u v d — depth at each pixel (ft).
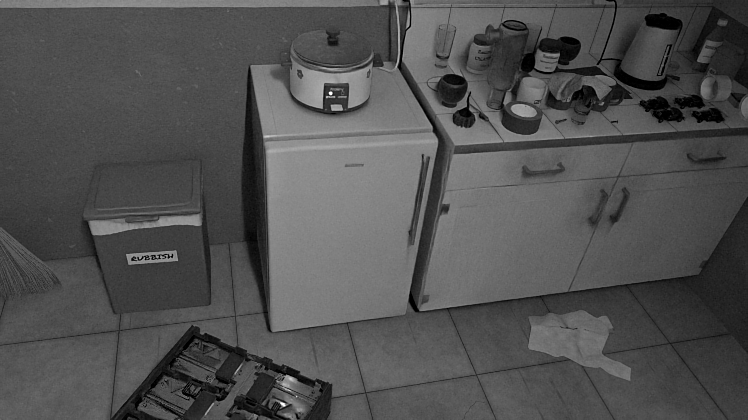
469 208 6.195
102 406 6.127
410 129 5.744
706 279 7.996
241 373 6.061
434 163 6.182
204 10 6.084
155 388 5.841
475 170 5.892
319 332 7.107
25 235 7.298
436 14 6.678
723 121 6.416
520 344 7.239
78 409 6.078
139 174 6.575
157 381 5.903
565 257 7.115
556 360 7.101
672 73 7.260
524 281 7.225
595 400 6.717
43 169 6.791
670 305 7.978
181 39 6.217
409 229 6.314
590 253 7.203
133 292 6.870
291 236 5.978
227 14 6.165
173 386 5.883
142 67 6.309
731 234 7.538
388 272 6.672
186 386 5.859
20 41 5.854
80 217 7.321
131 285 6.795
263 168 5.712
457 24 6.819
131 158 6.968
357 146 5.470
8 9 5.646
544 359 7.097
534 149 5.901
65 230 7.390
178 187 6.461
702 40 7.726
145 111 6.635
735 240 7.487
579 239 6.980
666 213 7.035
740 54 6.860
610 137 5.997
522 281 7.216
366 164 5.621
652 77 6.765
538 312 7.669
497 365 6.968
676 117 6.270
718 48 7.002
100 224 6.158
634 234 7.148
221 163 7.307
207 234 7.477
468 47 7.045
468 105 5.691
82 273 7.488
